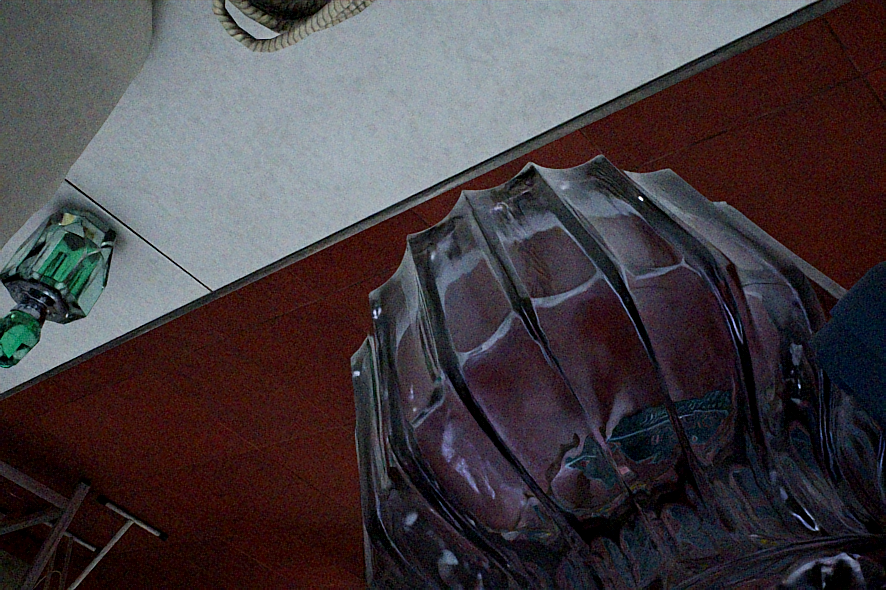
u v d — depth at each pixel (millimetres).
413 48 432
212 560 4249
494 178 1866
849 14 1393
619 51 402
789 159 1628
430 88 448
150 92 506
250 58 466
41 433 3632
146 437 3371
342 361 2577
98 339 746
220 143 522
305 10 386
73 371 3115
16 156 371
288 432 3014
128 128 534
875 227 1690
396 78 449
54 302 582
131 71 440
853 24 1404
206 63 477
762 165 1654
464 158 478
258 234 578
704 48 389
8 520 4673
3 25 365
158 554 4408
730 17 375
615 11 388
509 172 1842
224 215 572
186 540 4134
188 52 475
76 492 3834
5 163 367
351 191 522
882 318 79
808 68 1482
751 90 1542
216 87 489
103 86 416
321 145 500
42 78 378
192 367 2854
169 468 3538
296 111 486
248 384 2836
